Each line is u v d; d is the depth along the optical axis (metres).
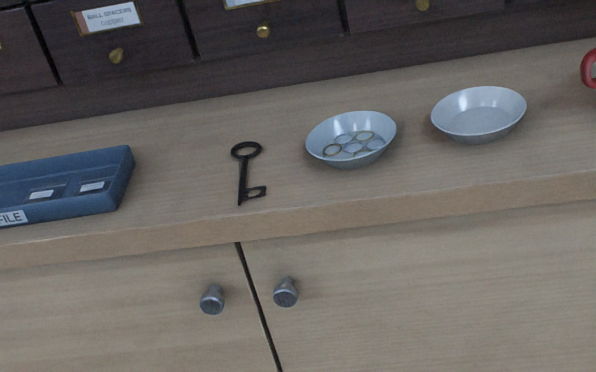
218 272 1.030
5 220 1.040
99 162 1.112
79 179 1.104
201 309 1.024
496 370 1.078
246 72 1.191
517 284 0.994
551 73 1.058
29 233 1.026
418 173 0.943
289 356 1.101
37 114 1.266
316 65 1.173
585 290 0.989
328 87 1.165
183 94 1.221
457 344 1.059
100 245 1.003
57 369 1.161
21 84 1.205
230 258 1.015
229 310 1.064
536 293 0.999
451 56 1.146
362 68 1.169
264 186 0.985
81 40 1.155
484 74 1.095
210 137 1.123
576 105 0.984
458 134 0.949
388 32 1.122
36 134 1.254
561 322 1.021
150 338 1.108
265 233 0.967
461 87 1.080
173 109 1.218
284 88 1.193
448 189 0.908
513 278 0.989
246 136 1.103
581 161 0.892
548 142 0.935
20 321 1.114
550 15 1.099
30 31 1.155
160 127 1.181
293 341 1.084
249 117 1.145
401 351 1.075
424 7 1.054
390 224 0.962
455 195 0.911
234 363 1.119
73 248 1.010
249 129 1.117
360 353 1.085
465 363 1.076
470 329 1.042
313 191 0.961
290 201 0.955
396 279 1.008
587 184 0.887
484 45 1.132
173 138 1.145
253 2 1.097
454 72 1.118
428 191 0.912
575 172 0.880
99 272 1.050
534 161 0.912
